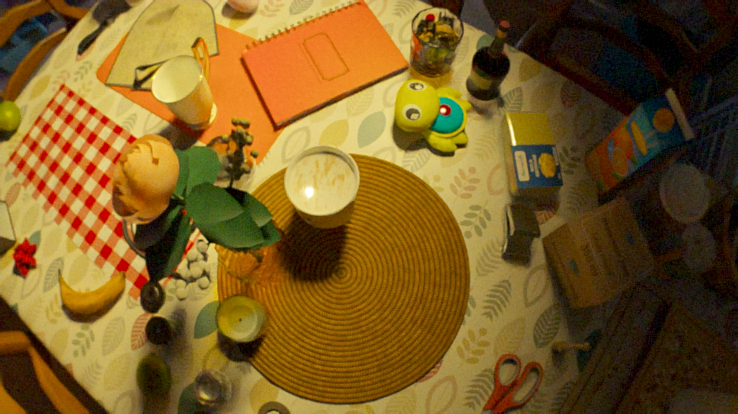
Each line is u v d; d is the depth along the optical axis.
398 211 0.670
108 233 0.669
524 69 0.745
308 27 0.756
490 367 0.608
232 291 0.639
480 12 1.725
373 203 0.675
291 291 0.639
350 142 0.709
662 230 0.660
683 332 0.577
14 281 0.642
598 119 0.717
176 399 0.595
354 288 0.639
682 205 0.541
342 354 0.611
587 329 0.619
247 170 0.419
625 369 0.593
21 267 0.636
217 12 0.796
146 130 0.723
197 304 0.638
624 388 0.573
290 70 0.729
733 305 0.617
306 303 0.634
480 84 0.688
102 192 0.691
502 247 0.658
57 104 0.748
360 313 0.628
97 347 0.614
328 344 0.617
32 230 0.673
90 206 0.683
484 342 0.618
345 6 0.770
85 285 0.644
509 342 0.617
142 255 0.653
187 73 0.660
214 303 0.638
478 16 1.718
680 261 0.556
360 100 0.731
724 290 0.579
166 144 0.374
